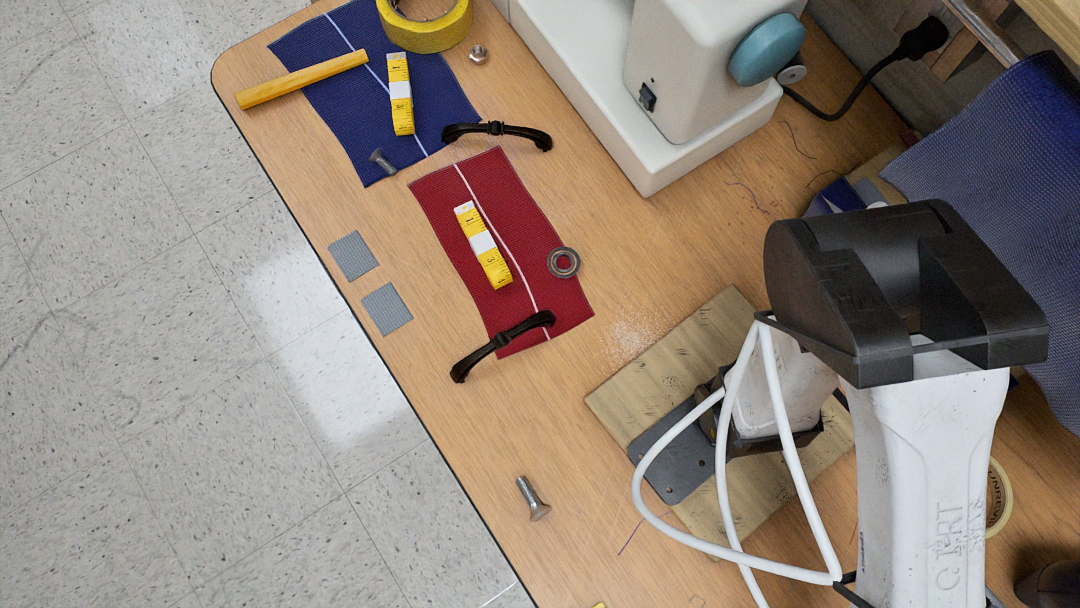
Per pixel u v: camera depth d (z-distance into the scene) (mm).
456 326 854
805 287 424
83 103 1770
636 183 879
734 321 841
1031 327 377
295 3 1845
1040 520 797
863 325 380
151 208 1698
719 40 667
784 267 451
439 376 839
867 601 451
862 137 919
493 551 1499
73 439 1558
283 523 1513
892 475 402
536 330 852
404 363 843
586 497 803
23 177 1718
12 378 1593
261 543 1503
